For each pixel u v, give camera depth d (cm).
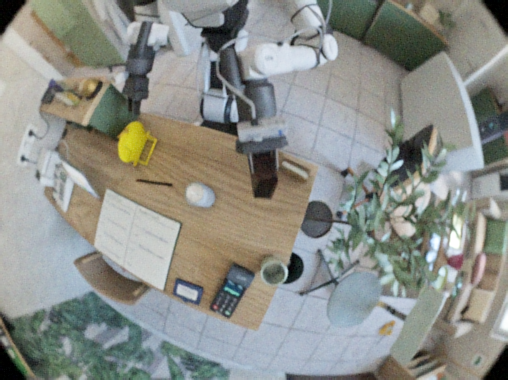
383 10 93.2
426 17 70.0
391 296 119.8
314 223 108.8
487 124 73.4
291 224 57.6
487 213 80.8
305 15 32.2
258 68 28.9
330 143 139.6
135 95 40.6
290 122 142.2
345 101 145.5
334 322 76.2
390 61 156.8
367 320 117.8
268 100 34.3
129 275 125.5
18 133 31.7
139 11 33.4
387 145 139.6
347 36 161.2
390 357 100.7
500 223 60.4
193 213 58.3
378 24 115.1
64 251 82.5
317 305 122.0
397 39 118.4
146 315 120.3
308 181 59.4
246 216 58.0
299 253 128.3
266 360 114.4
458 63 70.4
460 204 24.5
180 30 122.2
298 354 114.9
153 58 38.4
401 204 38.3
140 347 88.9
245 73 31.1
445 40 70.9
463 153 69.0
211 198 53.3
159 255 55.2
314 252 128.2
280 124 31.6
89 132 63.8
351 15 126.0
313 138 140.2
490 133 70.9
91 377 33.3
